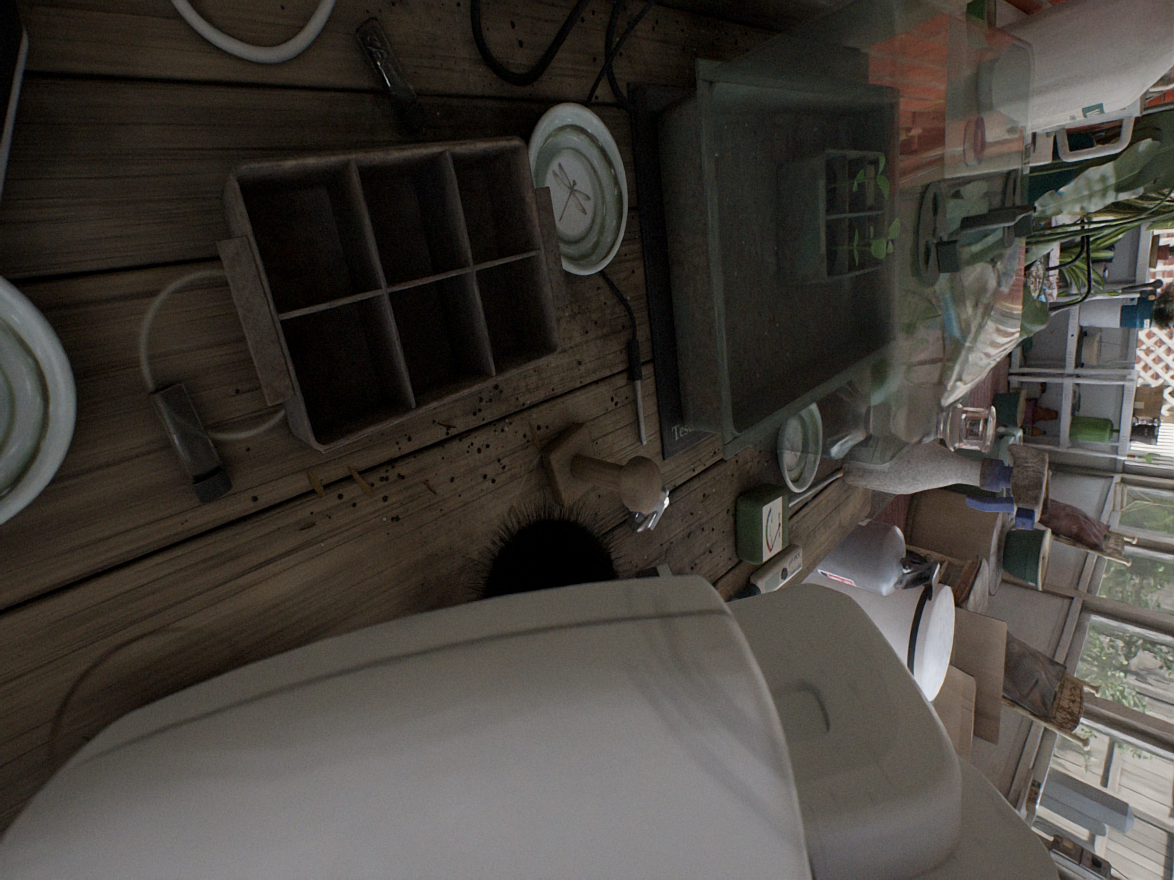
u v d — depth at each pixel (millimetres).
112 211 233
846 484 770
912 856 102
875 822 101
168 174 244
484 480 369
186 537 262
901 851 102
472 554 368
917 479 681
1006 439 3503
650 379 473
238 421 271
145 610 253
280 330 233
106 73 229
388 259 310
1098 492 4760
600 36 403
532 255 316
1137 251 4531
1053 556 4081
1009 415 4662
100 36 226
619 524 467
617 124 422
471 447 360
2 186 209
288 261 277
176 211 247
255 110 264
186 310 253
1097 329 4844
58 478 229
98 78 231
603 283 426
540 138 353
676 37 457
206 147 253
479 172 343
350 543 313
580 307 413
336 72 287
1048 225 3714
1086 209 1467
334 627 311
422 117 305
